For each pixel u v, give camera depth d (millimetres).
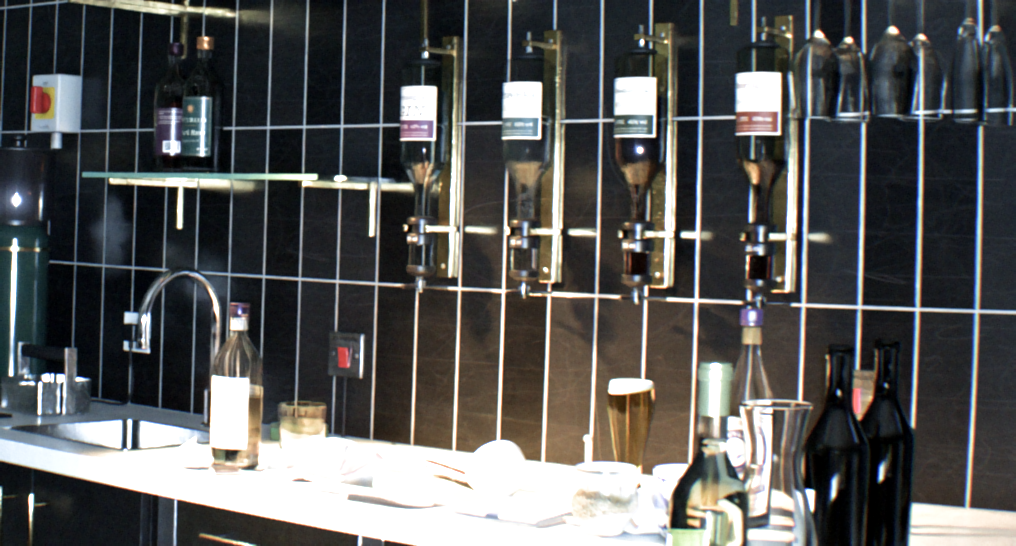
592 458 2917
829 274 2629
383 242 3296
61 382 3532
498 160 3118
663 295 2846
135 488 2852
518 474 2550
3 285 3708
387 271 3283
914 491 2485
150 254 3762
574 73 3014
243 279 3555
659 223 2851
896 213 2555
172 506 2858
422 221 3109
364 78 3363
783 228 2683
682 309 2818
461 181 3174
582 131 2992
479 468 2555
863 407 2557
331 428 3351
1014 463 2372
